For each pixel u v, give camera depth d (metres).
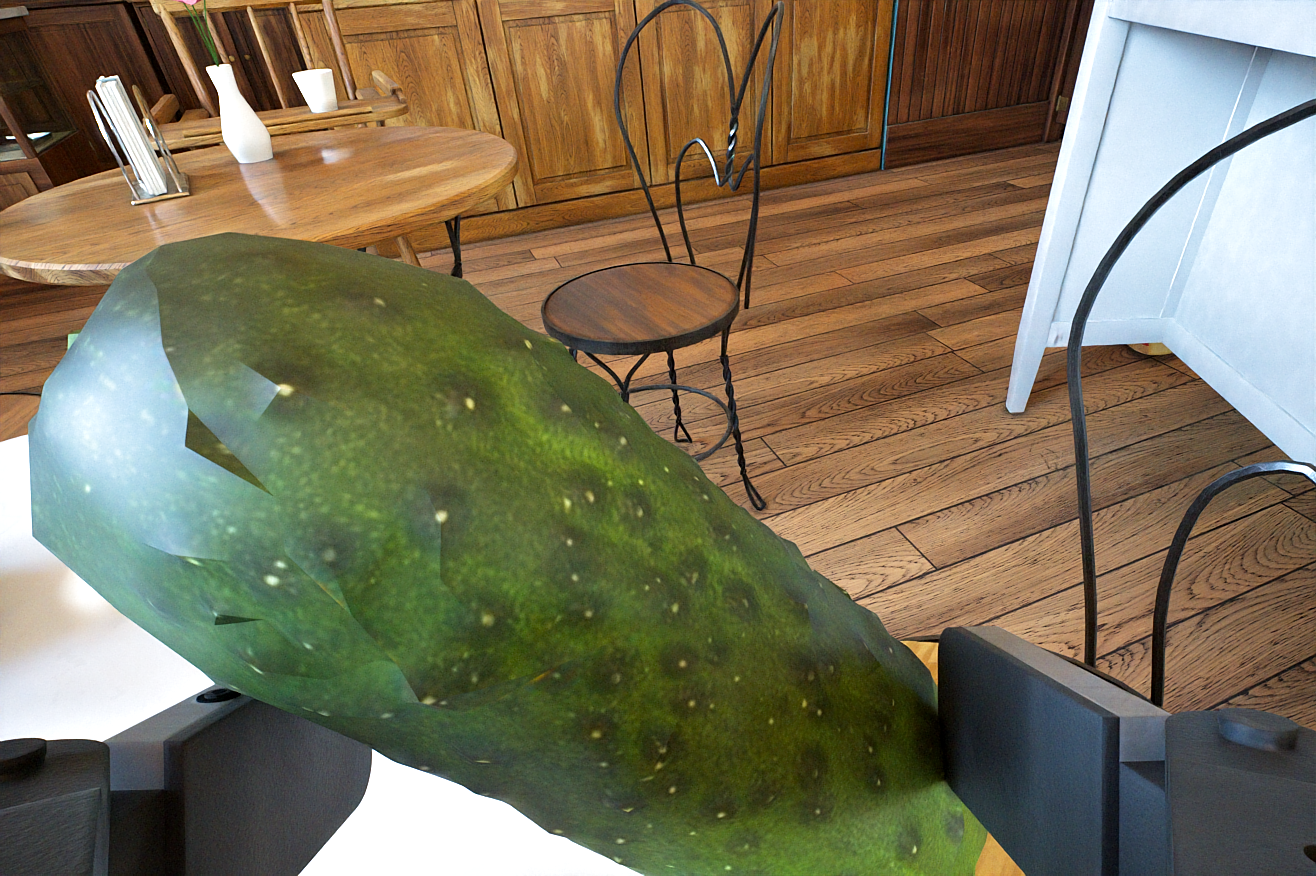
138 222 0.771
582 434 0.069
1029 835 0.075
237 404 0.054
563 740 0.066
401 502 0.057
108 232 0.747
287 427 0.054
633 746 0.068
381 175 0.882
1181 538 0.505
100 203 0.847
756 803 0.075
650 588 0.068
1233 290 1.357
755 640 0.077
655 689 0.069
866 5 3.037
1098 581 1.263
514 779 0.069
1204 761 0.051
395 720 0.063
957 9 3.197
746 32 2.910
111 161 3.886
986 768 0.085
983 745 0.086
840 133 3.316
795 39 3.000
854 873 0.084
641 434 0.076
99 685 0.266
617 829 0.074
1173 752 0.053
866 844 0.085
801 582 0.088
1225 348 1.385
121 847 0.054
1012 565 1.306
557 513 0.064
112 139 3.837
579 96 2.800
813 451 1.627
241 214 0.774
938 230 2.759
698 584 0.073
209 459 0.053
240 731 0.066
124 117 0.795
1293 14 0.821
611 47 2.750
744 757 0.075
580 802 0.072
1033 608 1.222
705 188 3.193
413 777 0.229
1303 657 1.113
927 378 1.862
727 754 0.074
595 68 2.768
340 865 0.208
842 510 1.456
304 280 0.061
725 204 3.181
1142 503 1.423
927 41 3.224
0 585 0.314
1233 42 1.238
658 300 1.234
